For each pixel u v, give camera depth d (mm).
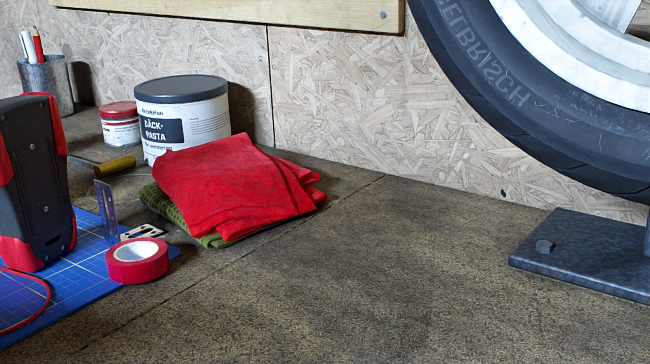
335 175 822
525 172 711
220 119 868
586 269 555
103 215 644
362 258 616
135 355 488
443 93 742
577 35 405
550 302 535
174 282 587
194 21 961
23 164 575
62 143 614
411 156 798
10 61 1346
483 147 733
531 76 406
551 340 487
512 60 410
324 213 715
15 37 1301
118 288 578
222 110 870
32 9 1228
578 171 405
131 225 704
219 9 898
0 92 1420
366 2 748
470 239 645
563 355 470
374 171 830
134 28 1055
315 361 474
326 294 559
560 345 481
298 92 879
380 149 825
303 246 644
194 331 515
